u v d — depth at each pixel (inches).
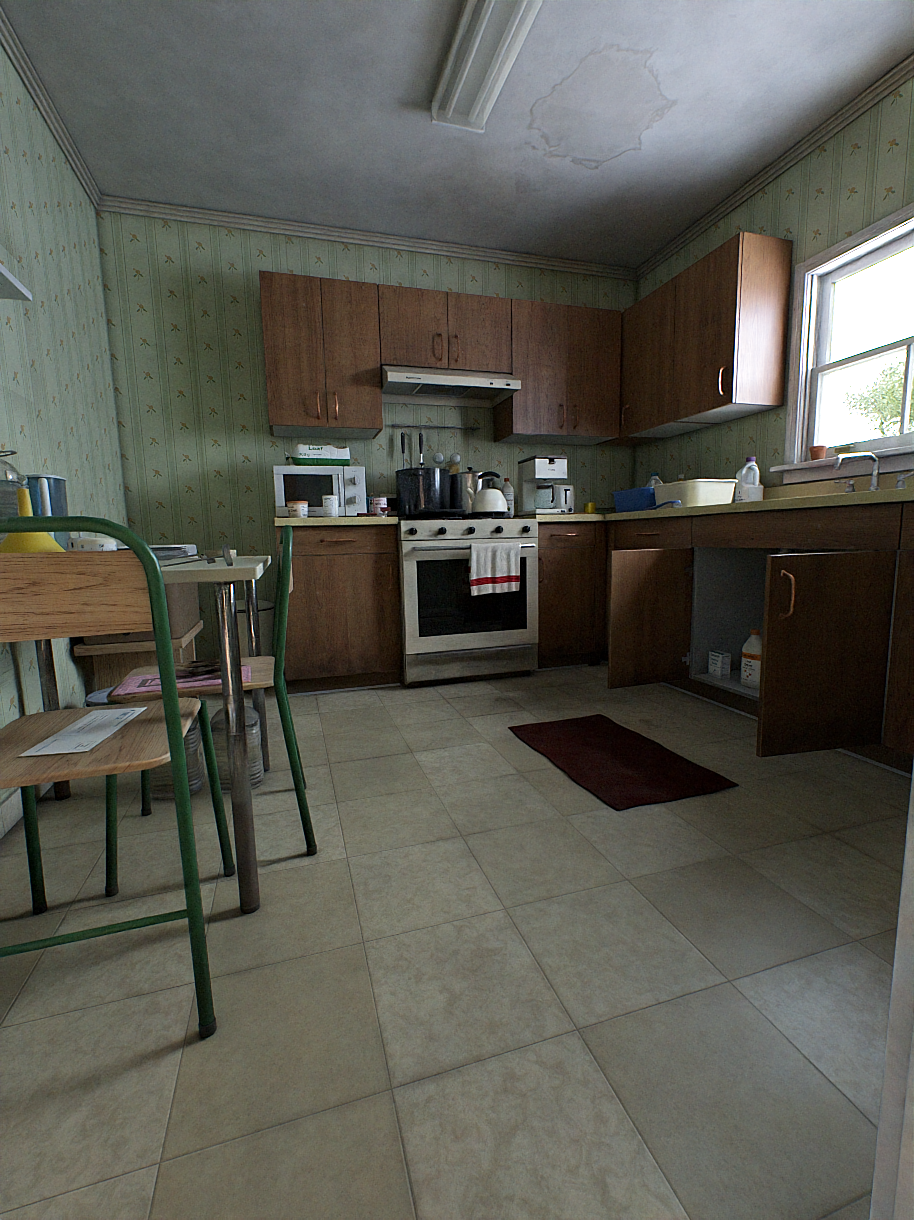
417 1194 26.13
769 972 38.74
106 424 106.00
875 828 56.94
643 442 143.32
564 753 77.87
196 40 74.53
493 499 114.66
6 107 72.54
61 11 70.04
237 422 120.18
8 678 63.60
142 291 111.99
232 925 44.82
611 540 123.21
